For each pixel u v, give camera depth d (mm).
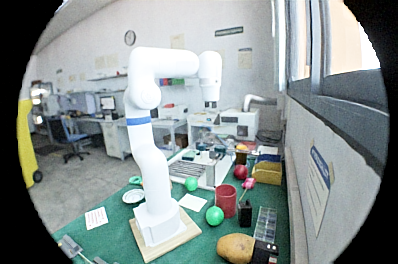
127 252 449
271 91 2341
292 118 941
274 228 513
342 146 233
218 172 892
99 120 2986
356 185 175
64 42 4138
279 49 1307
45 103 4327
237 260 388
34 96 4837
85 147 3773
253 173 804
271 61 2247
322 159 326
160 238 475
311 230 340
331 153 280
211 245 476
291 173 676
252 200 673
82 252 427
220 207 579
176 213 510
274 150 1280
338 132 250
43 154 3316
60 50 4303
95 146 3716
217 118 1581
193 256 441
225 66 2525
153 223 465
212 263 417
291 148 906
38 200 1702
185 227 531
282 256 416
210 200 690
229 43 2419
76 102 4333
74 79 4237
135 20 2990
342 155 230
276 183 768
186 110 2711
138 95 400
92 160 3002
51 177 2323
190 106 2936
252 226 539
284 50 1313
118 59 3384
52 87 4901
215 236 509
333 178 252
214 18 2414
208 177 756
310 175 417
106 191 2017
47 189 1982
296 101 792
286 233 494
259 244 358
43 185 2070
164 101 3141
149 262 421
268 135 1626
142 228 446
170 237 493
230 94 2595
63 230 503
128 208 650
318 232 285
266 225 515
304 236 370
